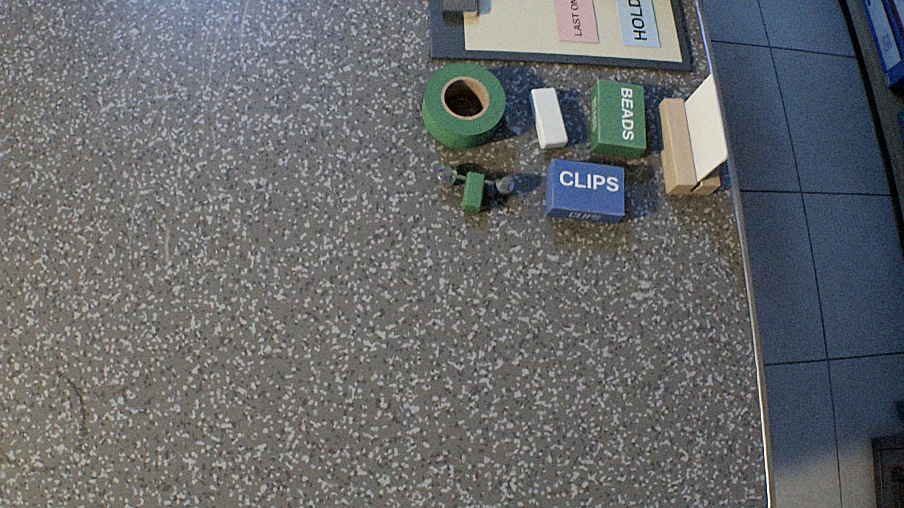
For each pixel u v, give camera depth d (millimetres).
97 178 431
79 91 446
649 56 506
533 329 441
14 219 416
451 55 485
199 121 451
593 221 467
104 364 400
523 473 415
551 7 507
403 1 496
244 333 417
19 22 454
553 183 451
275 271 430
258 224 437
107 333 405
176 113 450
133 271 418
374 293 435
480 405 424
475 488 409
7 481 371
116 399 395
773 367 1431
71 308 406
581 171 456
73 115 440
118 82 451
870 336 1483
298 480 398
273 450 400
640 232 469
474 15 494
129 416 394
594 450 425
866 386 1447
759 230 1517
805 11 1724
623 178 459
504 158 471
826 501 1362
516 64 493
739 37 1662
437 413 419
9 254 409
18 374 390
